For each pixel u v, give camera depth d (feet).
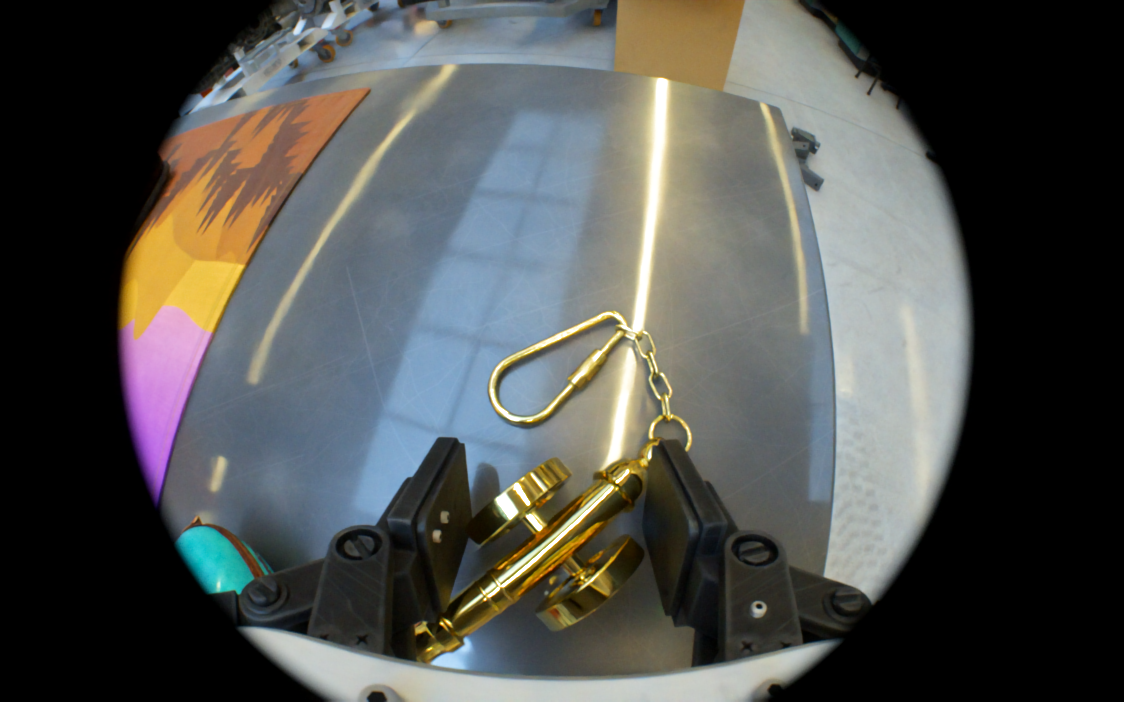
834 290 3.351
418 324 0.493
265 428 0.435
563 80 0.749
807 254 0.517
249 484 0.400
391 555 0.203
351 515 0.387
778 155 0.623
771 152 0.627
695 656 0.184
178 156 0.828
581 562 0.308
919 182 4.192
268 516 0.382
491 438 0.425
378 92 0.791
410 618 0.207
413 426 0.434
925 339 3.027
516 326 0.485
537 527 0.321
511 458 0.414
